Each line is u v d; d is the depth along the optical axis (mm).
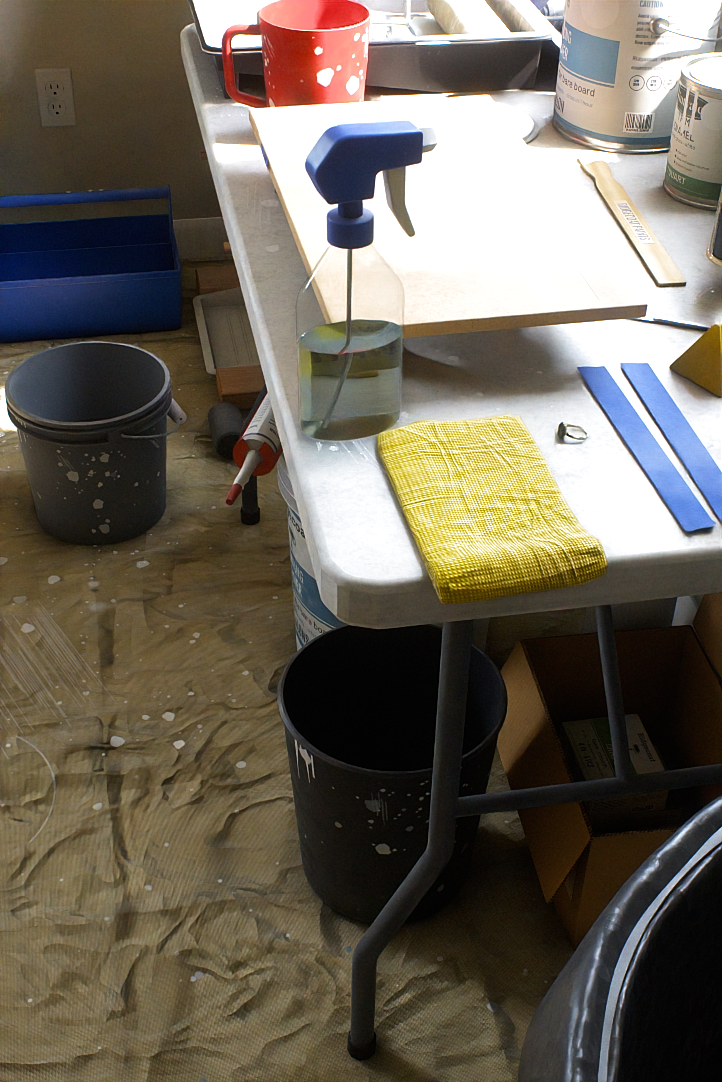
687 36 1487
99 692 1949
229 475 2366
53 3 2655
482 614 997
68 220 2830
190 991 1575
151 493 2201
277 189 1342
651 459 1089
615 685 1340
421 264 1210
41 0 2648
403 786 1471
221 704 1933
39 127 2790
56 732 1888
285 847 1740
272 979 1589
